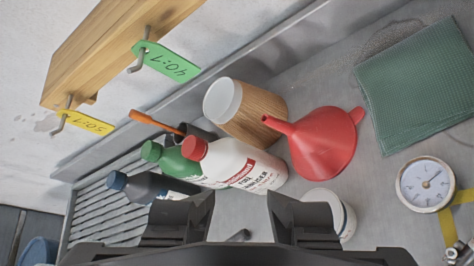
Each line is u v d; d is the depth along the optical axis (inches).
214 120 23.18
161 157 23.02
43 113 34.20
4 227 56.45
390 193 18.38
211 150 20.17
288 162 23.59
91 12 23.12
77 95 23.92
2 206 57.17
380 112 19.86
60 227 62.12
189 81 30.11
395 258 6.26
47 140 38.97
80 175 43.35
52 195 54.41
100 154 38.34
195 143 19.45
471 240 14.57
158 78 29.70
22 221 58.29
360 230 18.85
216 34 25.39
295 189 22.53
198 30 25.03
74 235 41.07
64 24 24.40
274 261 5.65
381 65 19.83
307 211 7.26
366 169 19.69
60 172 42.48
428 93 18.26
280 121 19.70
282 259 5.65
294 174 22.95
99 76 22.19
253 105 23.22
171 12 17.82
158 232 6.92
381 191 18.74
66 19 24.02
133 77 29.55
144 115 25.71
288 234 8.86
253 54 24.79
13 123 35.75
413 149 18.28
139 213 33.13
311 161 20.85
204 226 9.05
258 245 5.61
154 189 25.66
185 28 24.85
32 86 30.46
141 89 31.01
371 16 21.92
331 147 20.37
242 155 20.59
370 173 19.46
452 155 16.94
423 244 16.61
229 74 26.69
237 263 5.67
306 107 24.00
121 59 20.83
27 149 40.80
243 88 23.12
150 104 33.07
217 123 23.53
